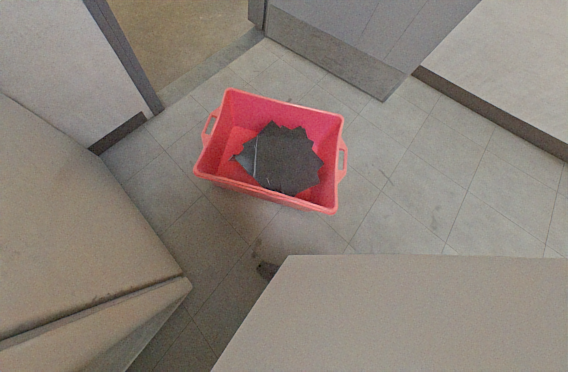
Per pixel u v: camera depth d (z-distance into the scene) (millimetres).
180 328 884
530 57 1161
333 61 1476
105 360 388
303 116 1113
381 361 86
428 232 1098
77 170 738
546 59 1131
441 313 78
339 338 116
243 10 1878
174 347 859
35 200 433
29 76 762
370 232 1084
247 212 1100
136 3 1857
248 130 1320
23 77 752
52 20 715
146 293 538
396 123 1398
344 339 112
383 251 1047
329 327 130
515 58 1198
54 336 277
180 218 1072
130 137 1264
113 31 858
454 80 1443
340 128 1023
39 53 743
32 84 782
